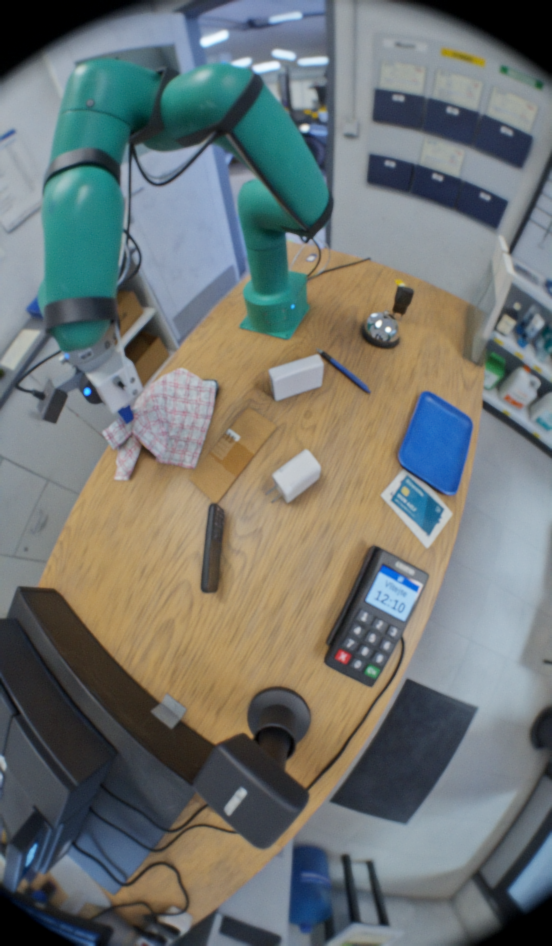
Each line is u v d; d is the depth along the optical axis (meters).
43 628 0.265
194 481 0.411
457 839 0.571
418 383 0.438
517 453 1.286
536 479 1.217
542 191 0.399
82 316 0.169
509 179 0.470
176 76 0.072
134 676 0.324
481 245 0.846
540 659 0.884
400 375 0.446
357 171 0.862
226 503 0.400
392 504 0.374
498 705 0.859
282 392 0.430
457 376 0.437
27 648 0.236
